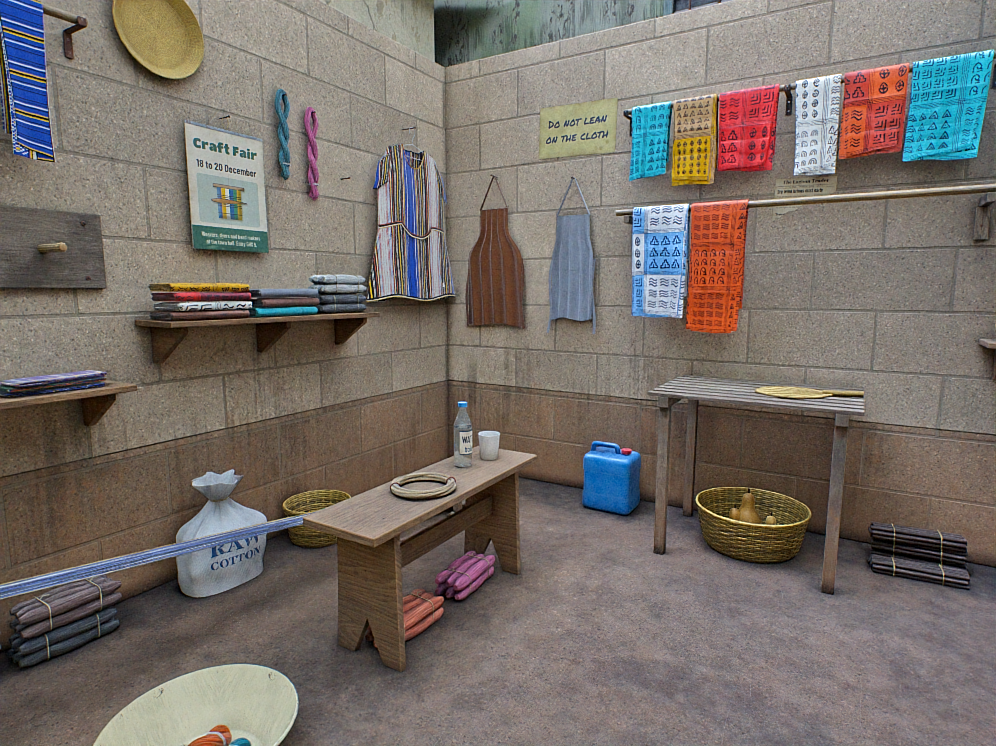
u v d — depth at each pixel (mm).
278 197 2329
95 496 1839
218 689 1400
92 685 1527
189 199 2024
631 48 2646
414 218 2911
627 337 2814
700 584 2059
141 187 1888
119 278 1852
